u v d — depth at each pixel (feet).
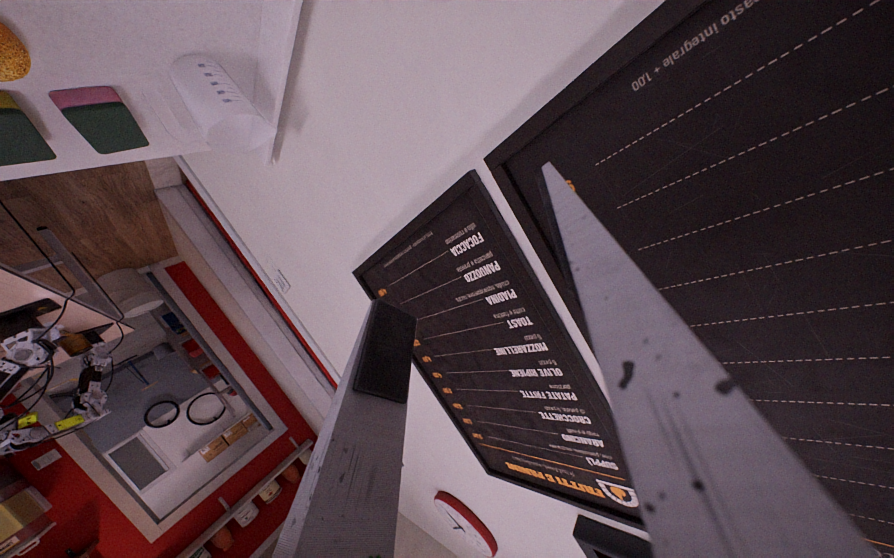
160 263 9.043
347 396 0.259
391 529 0.236
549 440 1.751
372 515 0.231
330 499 0.216
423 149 1.301
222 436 19.804
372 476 0.244
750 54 0.618
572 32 0.795
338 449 0.235
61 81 1.175
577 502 1.842
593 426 1.460
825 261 0.697
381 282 2.077
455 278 1.560
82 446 7.236
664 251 0.895
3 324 3.061
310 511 0.205
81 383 4.341
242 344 9.803
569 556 2.417
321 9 1.272
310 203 2.205
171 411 18.857
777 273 0.760
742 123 0.672
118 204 5.972
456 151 1.202
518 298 1.353
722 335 0.909
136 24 1.147
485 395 1.953
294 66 1.562
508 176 1.061
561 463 1.791
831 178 0.632
